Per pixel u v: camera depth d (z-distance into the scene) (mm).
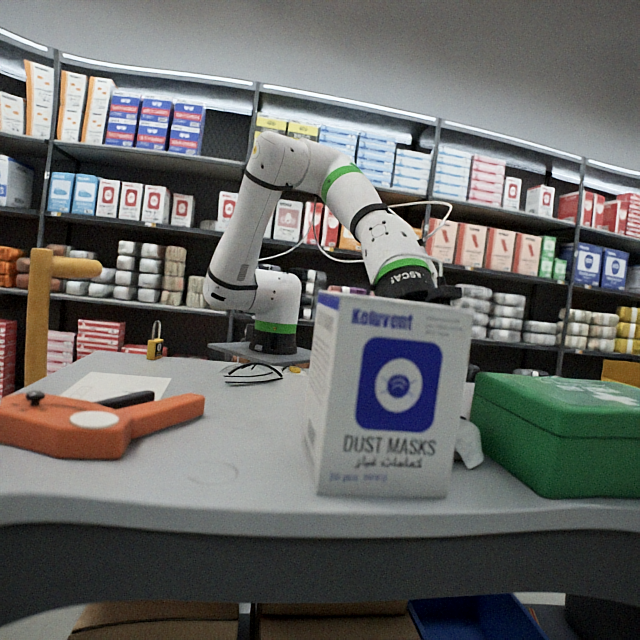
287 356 1265
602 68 3406
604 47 3390
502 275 2939
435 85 3171
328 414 416
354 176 1011
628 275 3336
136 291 2658
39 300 1509
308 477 460
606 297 3599
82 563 387
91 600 392
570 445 452
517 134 3320
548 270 2970
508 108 3289
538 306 3480
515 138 2819
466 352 436
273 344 1285
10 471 374
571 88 3374
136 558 396
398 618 815
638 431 469
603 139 3467
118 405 544
